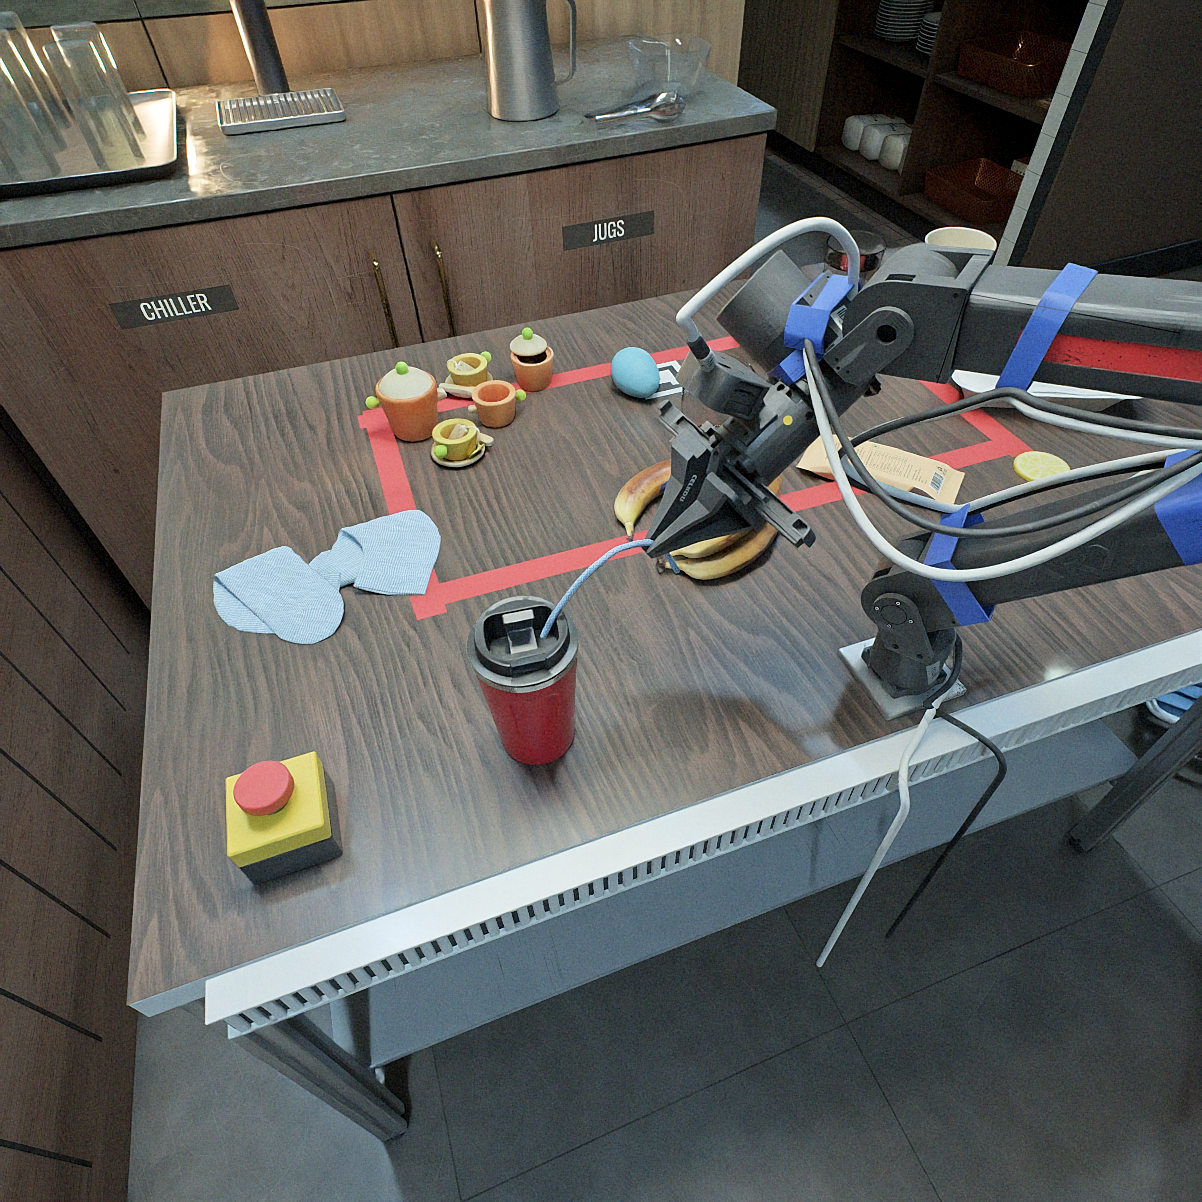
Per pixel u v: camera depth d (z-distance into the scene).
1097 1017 1.173
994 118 2.923
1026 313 0.435
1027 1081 1.119
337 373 1.092
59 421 1.238
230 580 0.796
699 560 0.784
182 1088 1.142
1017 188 2.940
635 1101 1.112
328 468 0.944
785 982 1.213
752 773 0.645
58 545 1.408
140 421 1.281
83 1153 0.993
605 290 1.410
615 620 0.764
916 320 0.466
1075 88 2.194
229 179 1.135
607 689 0.708
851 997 1.196
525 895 0.584
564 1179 1.055
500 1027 1.181
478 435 0.933
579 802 0.631
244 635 0.764
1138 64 2.151
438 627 0.764
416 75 1.483
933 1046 1.150
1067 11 2.741
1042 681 0.701
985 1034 1.160
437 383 1.069
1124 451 0.923
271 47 1.326
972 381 0.956
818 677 0.710
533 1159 1.071
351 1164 1.074
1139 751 1.474
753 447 0.540
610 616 0.768
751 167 1.348
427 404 0.938
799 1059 1.142
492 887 0.589
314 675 0.728
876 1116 1.094
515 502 0.892
